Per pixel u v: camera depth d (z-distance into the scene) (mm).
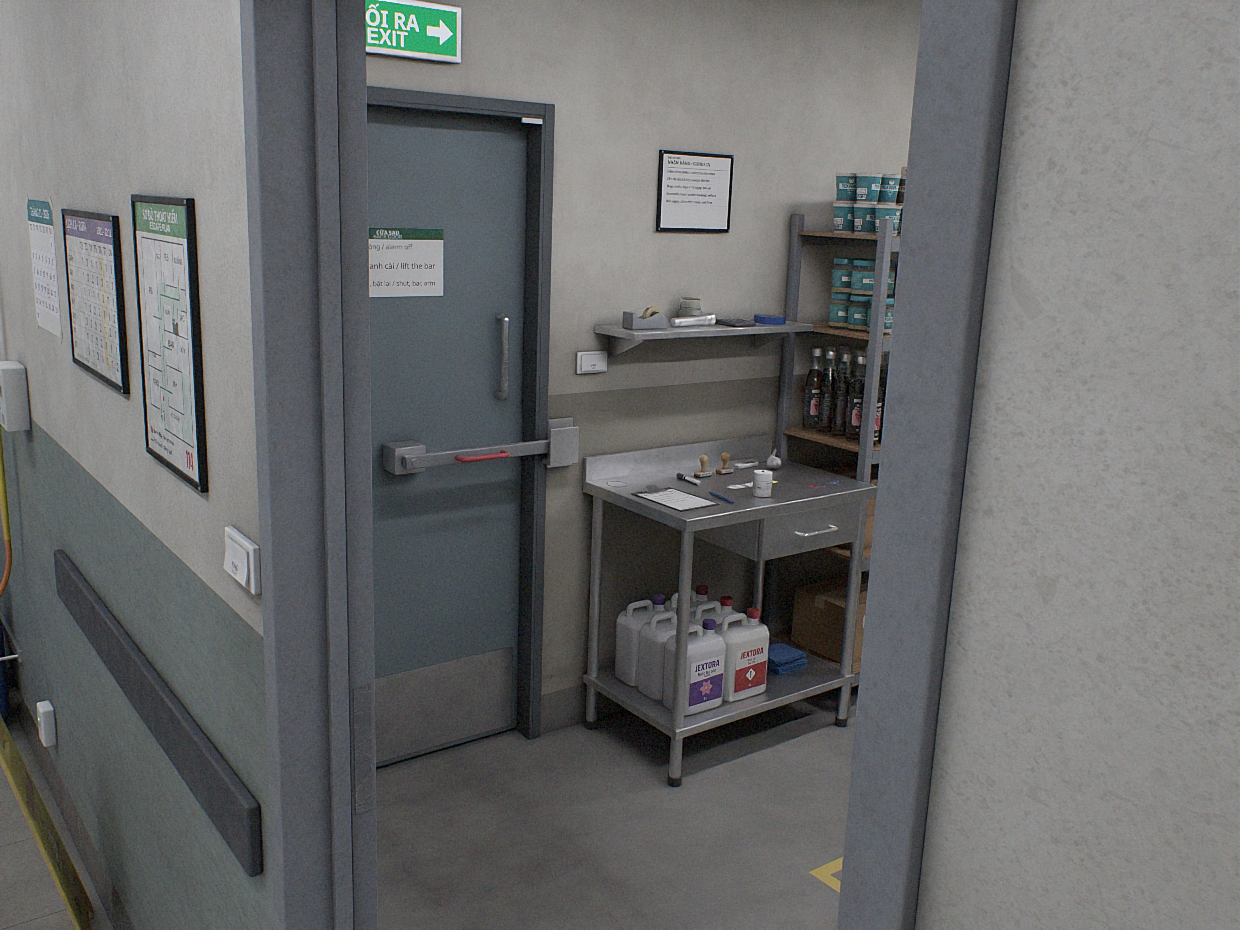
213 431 1669
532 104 3352
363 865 1664
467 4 3176
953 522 598
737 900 3008
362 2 1399
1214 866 508
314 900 1626
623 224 3656
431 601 3599
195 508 1791
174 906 2216
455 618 3668
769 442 4240
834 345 4378
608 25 3468
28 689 3562
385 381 3345
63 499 2717
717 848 3247
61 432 2645
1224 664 494
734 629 3739
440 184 3320
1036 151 541
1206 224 480
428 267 3349
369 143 3164
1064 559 552
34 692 3462
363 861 1662
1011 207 555
